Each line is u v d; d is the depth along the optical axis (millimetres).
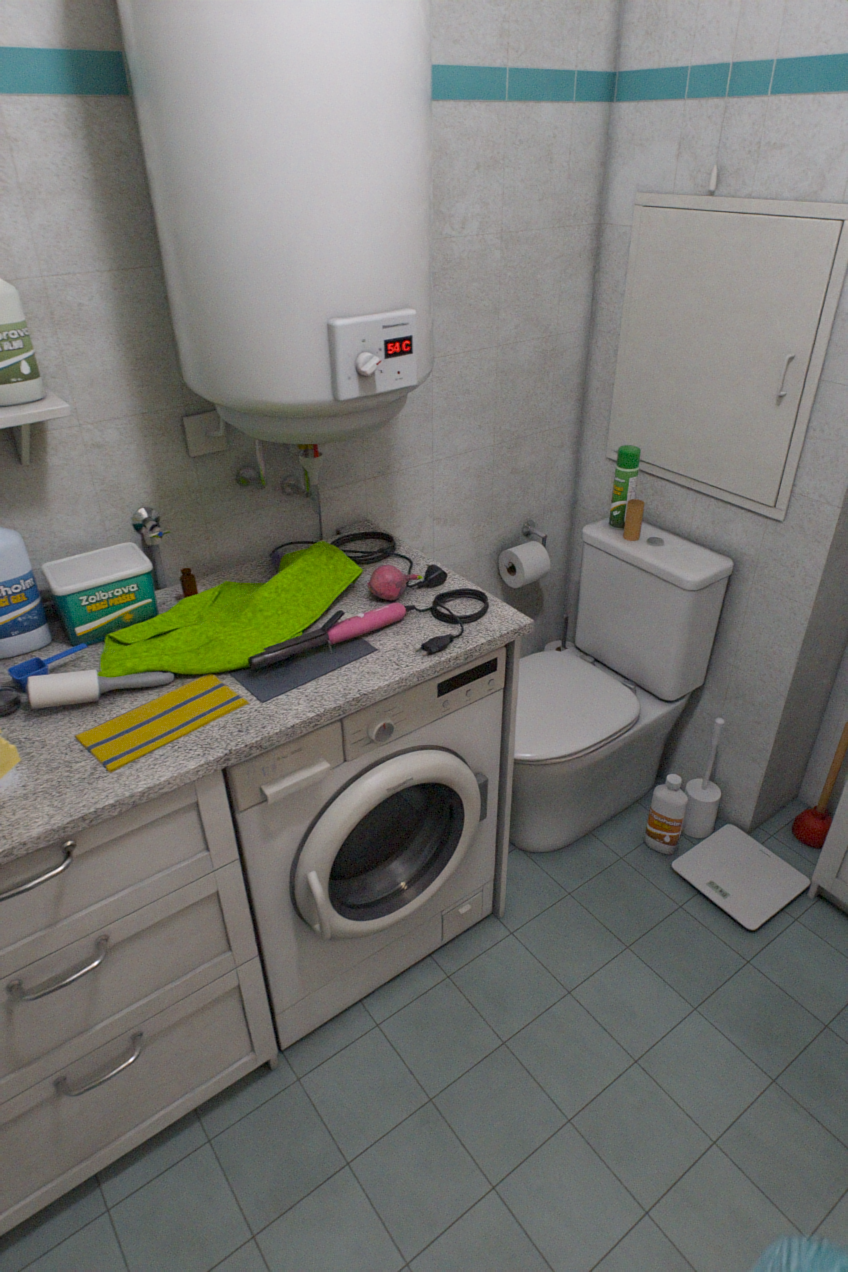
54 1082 1290
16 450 1391
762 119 1572
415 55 1085
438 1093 1642
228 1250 1414
